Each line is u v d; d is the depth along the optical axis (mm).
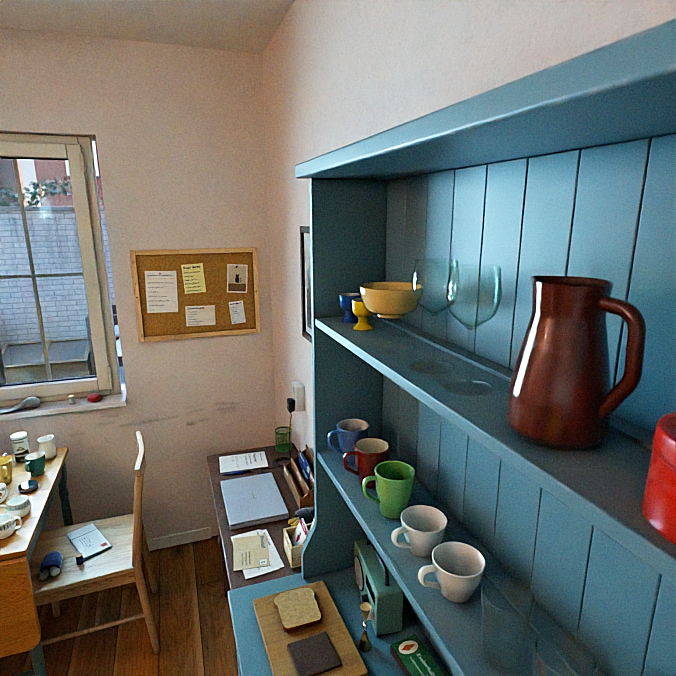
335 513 1301
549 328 486
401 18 1042
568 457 487
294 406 2143
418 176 989
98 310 2406
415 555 856
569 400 479
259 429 2805
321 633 1120
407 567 827
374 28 1169
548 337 486
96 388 2490
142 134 2260
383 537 905
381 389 1257
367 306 884
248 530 1731
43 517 1963
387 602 1118
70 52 2098
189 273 2462
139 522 1938
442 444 990
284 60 1970
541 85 376
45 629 2227
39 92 2095
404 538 901
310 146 1737
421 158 707
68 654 2099
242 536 1692
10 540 1682
